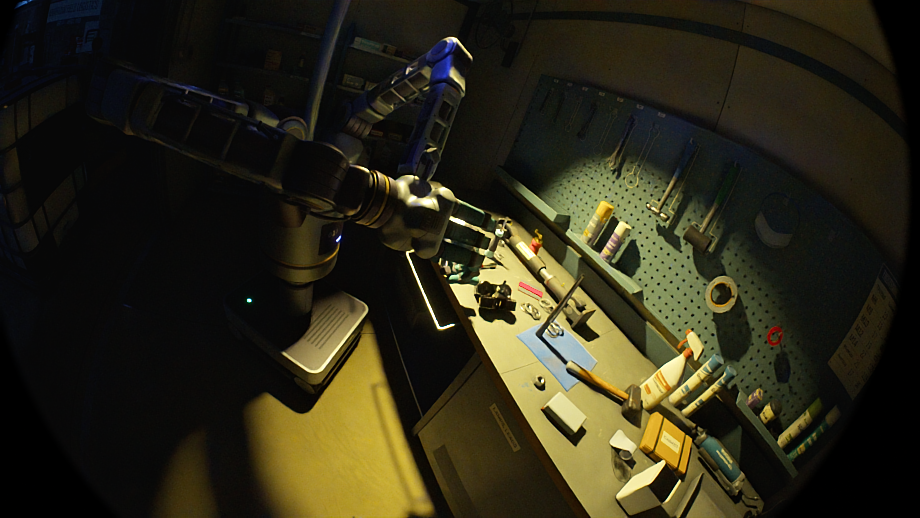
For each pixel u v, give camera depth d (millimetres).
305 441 814
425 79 838
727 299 577
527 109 1642
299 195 314
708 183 733
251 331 982
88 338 447
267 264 918
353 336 1275
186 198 1744
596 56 1239
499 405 627
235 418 740
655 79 947
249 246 1744
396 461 881
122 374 495
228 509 330
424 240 414
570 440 456
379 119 1007
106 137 1717
